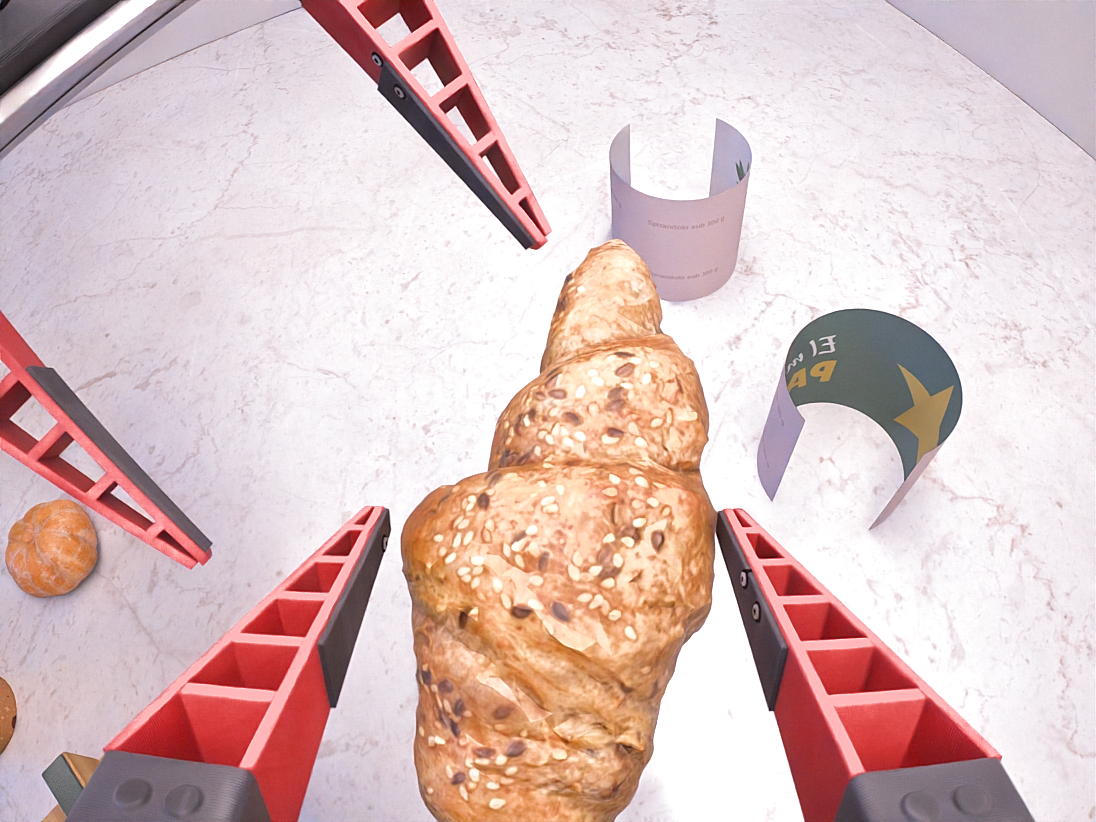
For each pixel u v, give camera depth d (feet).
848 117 1.803
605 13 2.190
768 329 1.452
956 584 1.131
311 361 1.526
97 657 1.204
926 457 0.981
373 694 1.137
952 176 1.653
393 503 1.324
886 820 0.224
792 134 1.779
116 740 0.252
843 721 0.287
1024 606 1.093
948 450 1.265
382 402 1.449
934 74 1.891
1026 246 1.512
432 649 0.427
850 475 1.261
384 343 1.532
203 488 1.381
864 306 1.461
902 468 1.257
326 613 0.351
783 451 1.121
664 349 0.499
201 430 1.459
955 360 1.367
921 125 1.767
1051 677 1.023
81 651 1.212
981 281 1.468
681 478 0.458
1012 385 1.322
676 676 1.108
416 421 1.417
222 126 2.075
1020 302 1.428
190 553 0.402
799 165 1.712
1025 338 1.378
